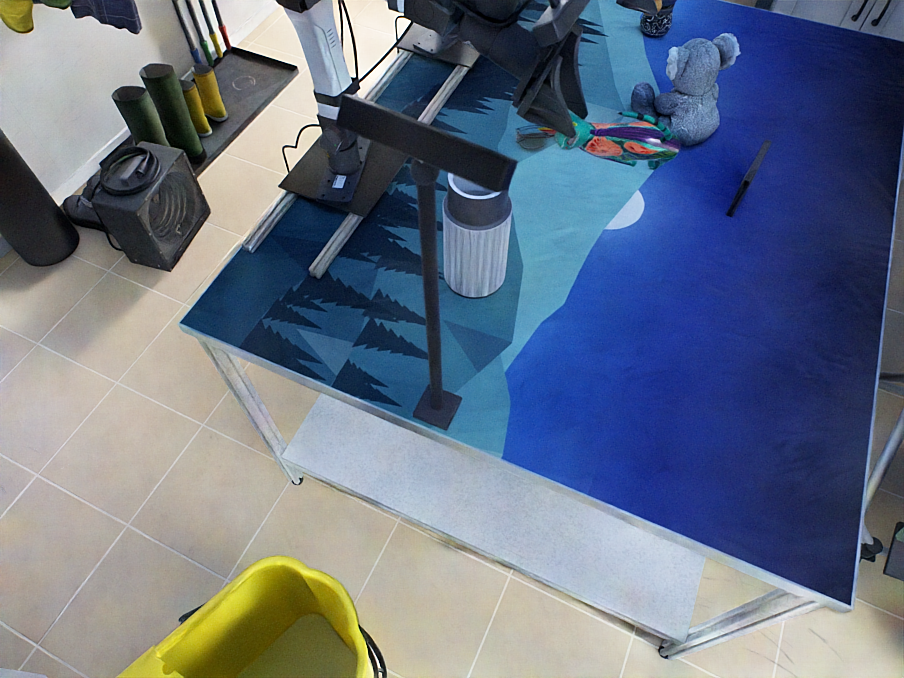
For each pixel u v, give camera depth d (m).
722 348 1.060
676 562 1.448
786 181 1.269
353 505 1.756
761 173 1.281
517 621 1.594
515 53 0.826
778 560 0.875
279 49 2.895
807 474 0.941
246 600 1.308
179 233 2.248
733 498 0.923
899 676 1.522
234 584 1.240
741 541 0.889
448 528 1.493
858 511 0.911
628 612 1.391
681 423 0.987
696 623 1.588
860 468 0.946
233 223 2.323
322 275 1.149
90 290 2.164
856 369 1.036
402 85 1.441
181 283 2.176
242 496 1.772
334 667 1.526
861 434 0.975
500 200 0.938
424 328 1.086
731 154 1.312
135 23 1.815
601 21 1.571
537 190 1.260
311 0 0.946
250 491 1.779
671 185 1.265
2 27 1.971
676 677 1.525
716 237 1.191
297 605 1.518
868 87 1.426
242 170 2.472
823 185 1.262
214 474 1.807
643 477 0.941
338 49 1.036
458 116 1.382
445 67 1.476
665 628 1.374
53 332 2.071
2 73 2.021
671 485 0.934
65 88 2.236
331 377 1.035
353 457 1.590
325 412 1.657
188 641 1.230
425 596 1.627
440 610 1.609
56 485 1.794
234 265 1.163
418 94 1.424
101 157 2.467
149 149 2.067
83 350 2.033
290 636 1.564
